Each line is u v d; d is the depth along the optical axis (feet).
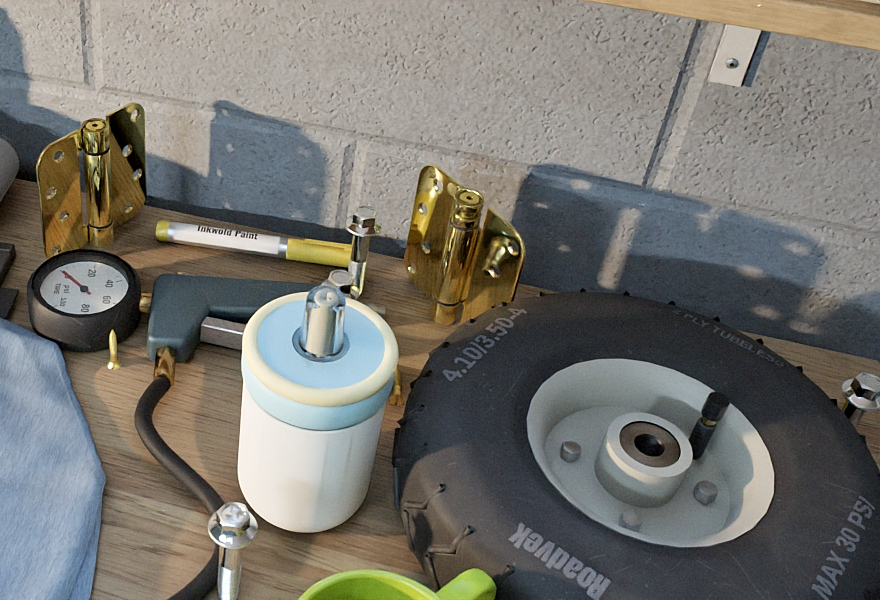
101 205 2.464
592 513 1.657
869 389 1.827
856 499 1.615
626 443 1.753
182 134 2.610
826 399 1.802
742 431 1.779
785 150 2.090
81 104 2.661
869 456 1.709
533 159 2.311
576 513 1.635
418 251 2.368
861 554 1.541
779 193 2.152
